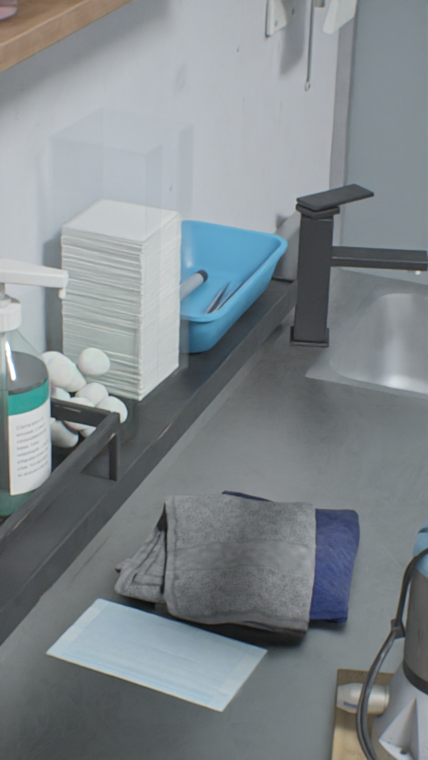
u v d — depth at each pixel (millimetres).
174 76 1662
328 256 2027
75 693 1449
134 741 1394
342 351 2093
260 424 1895
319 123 2169
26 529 1275
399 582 1618
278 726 1418
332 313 2171
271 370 2018
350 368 2143
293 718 1428
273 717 1428
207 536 1585
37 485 1286
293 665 1495
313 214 1998
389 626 1553
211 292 1676
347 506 1742
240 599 1521
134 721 1418
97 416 1313
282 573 1549
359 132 2235
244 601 1520
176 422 1440
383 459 1832
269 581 1538
